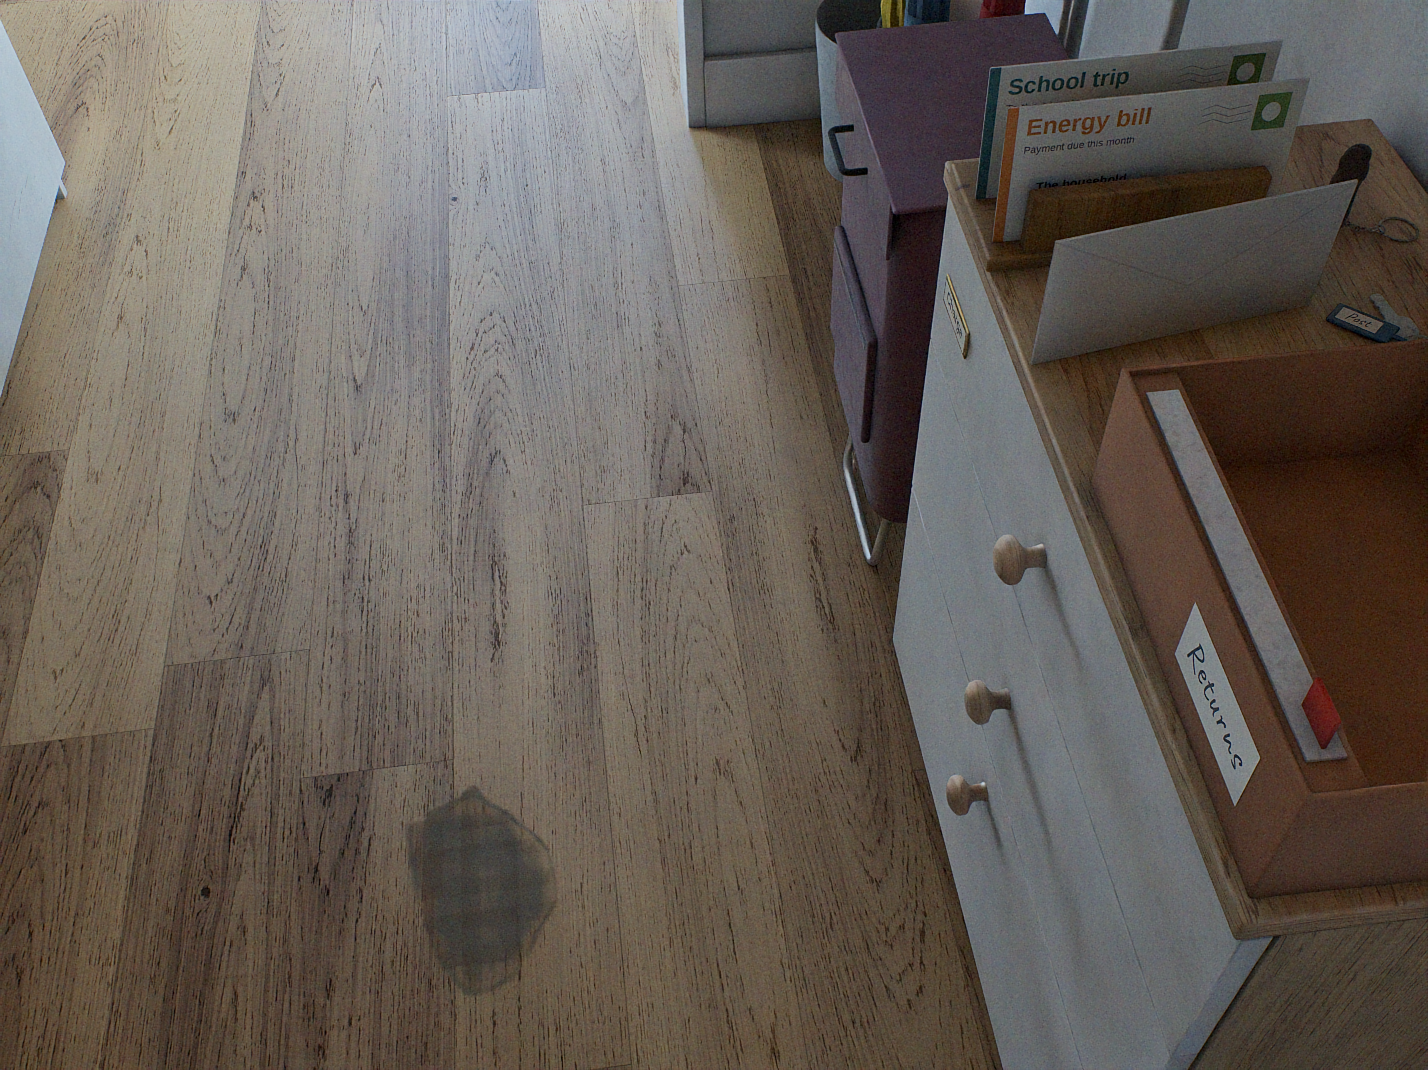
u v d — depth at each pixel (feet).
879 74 5.159
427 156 8.590
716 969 5.276
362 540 6.650
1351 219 3.664
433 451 7.011
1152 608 2.797
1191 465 2.672
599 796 5.752
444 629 6.308
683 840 5.617
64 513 6.795
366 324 7.624
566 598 6.406
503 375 7.350
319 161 8.576
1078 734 3.307
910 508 4.936
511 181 8.415
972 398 3.927
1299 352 2.854
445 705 6.049
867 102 5.049
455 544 6.623
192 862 5.604
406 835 5.658
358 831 5.674
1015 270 3.566
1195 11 5.132
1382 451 3.113
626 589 6.431
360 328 7.604
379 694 6.093
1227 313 3.394
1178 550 2.633
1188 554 2.587
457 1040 5.128
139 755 5.923
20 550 6.653
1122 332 3.342
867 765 5.819
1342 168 3.512
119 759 5.913
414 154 8.605
